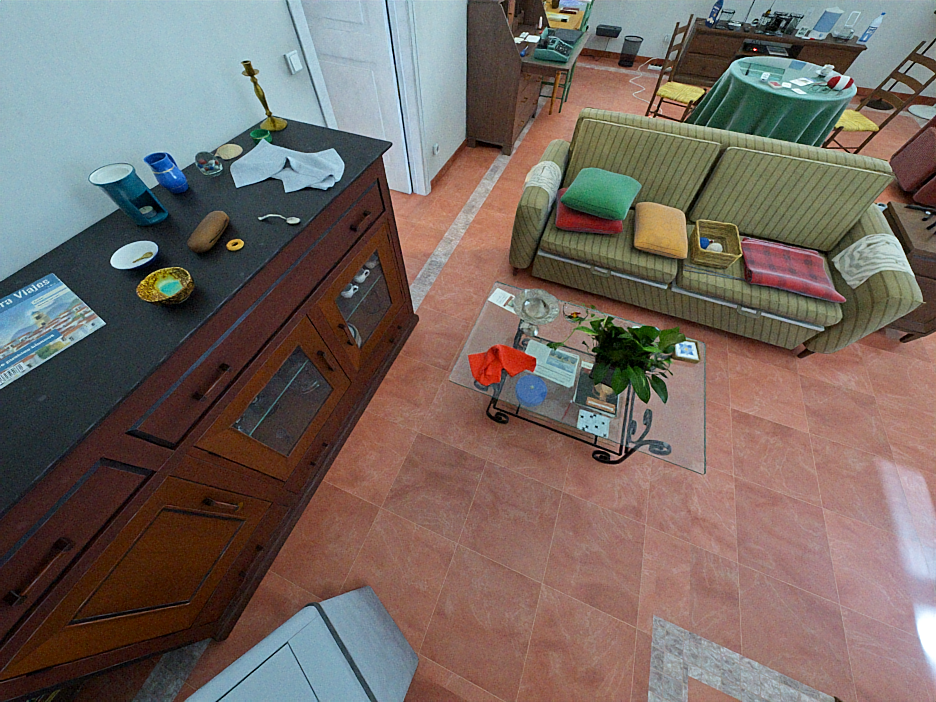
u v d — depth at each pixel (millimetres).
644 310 2230
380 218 1380
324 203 1017
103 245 902
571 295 2297
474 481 1620
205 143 1172
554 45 2650
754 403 1865
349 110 2525
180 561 993
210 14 1066
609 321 1217
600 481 1627
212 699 628
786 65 2796
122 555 812
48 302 783
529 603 1362
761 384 1932
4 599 612
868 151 3447
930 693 1230
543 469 1655
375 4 1921
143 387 723
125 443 726
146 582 906
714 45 4010
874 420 1818
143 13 924
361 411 1781
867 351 2068
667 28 4429
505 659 1268
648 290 2000
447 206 2842
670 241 1793
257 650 720
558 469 1656
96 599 792
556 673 1248
